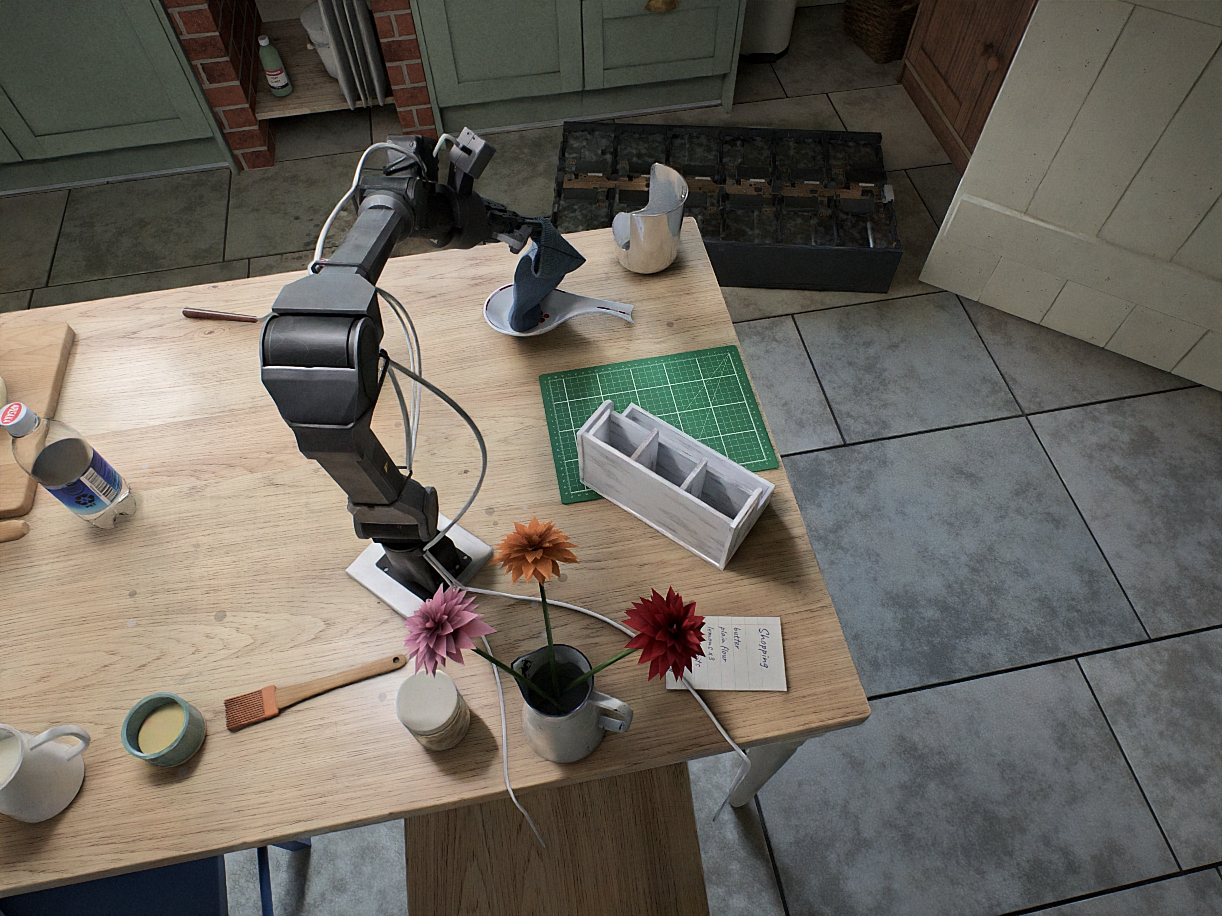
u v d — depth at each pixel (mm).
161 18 2169
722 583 1031
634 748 924
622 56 2527
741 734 932
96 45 2201
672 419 1160
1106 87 1718
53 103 2307
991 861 1554
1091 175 1872
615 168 2389
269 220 2499
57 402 1181
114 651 986
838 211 2287
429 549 947
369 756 920
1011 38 2221
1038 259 2075
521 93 2558
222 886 1182
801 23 3056
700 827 1589
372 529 907
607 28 2442
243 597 1022
